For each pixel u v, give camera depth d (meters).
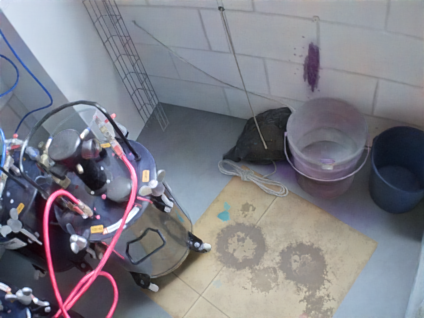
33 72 1.204
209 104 1.680
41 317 0.942
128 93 1.606
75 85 1.303
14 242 1.096
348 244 1.279
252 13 1.130
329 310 1.176
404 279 1.171
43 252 1.206
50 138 0.979
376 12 0.931
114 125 0.914
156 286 1.316
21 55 1.128
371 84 1.174
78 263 1.371
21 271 1.509
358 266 1.230
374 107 1.265
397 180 1.359
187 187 1.553
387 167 1.395
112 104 1.525
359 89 1.219
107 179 1.007
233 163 1.559
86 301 1.380
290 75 1.307
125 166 1.034
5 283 0.938
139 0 1.260
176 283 1.342
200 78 1.537
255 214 1.419
